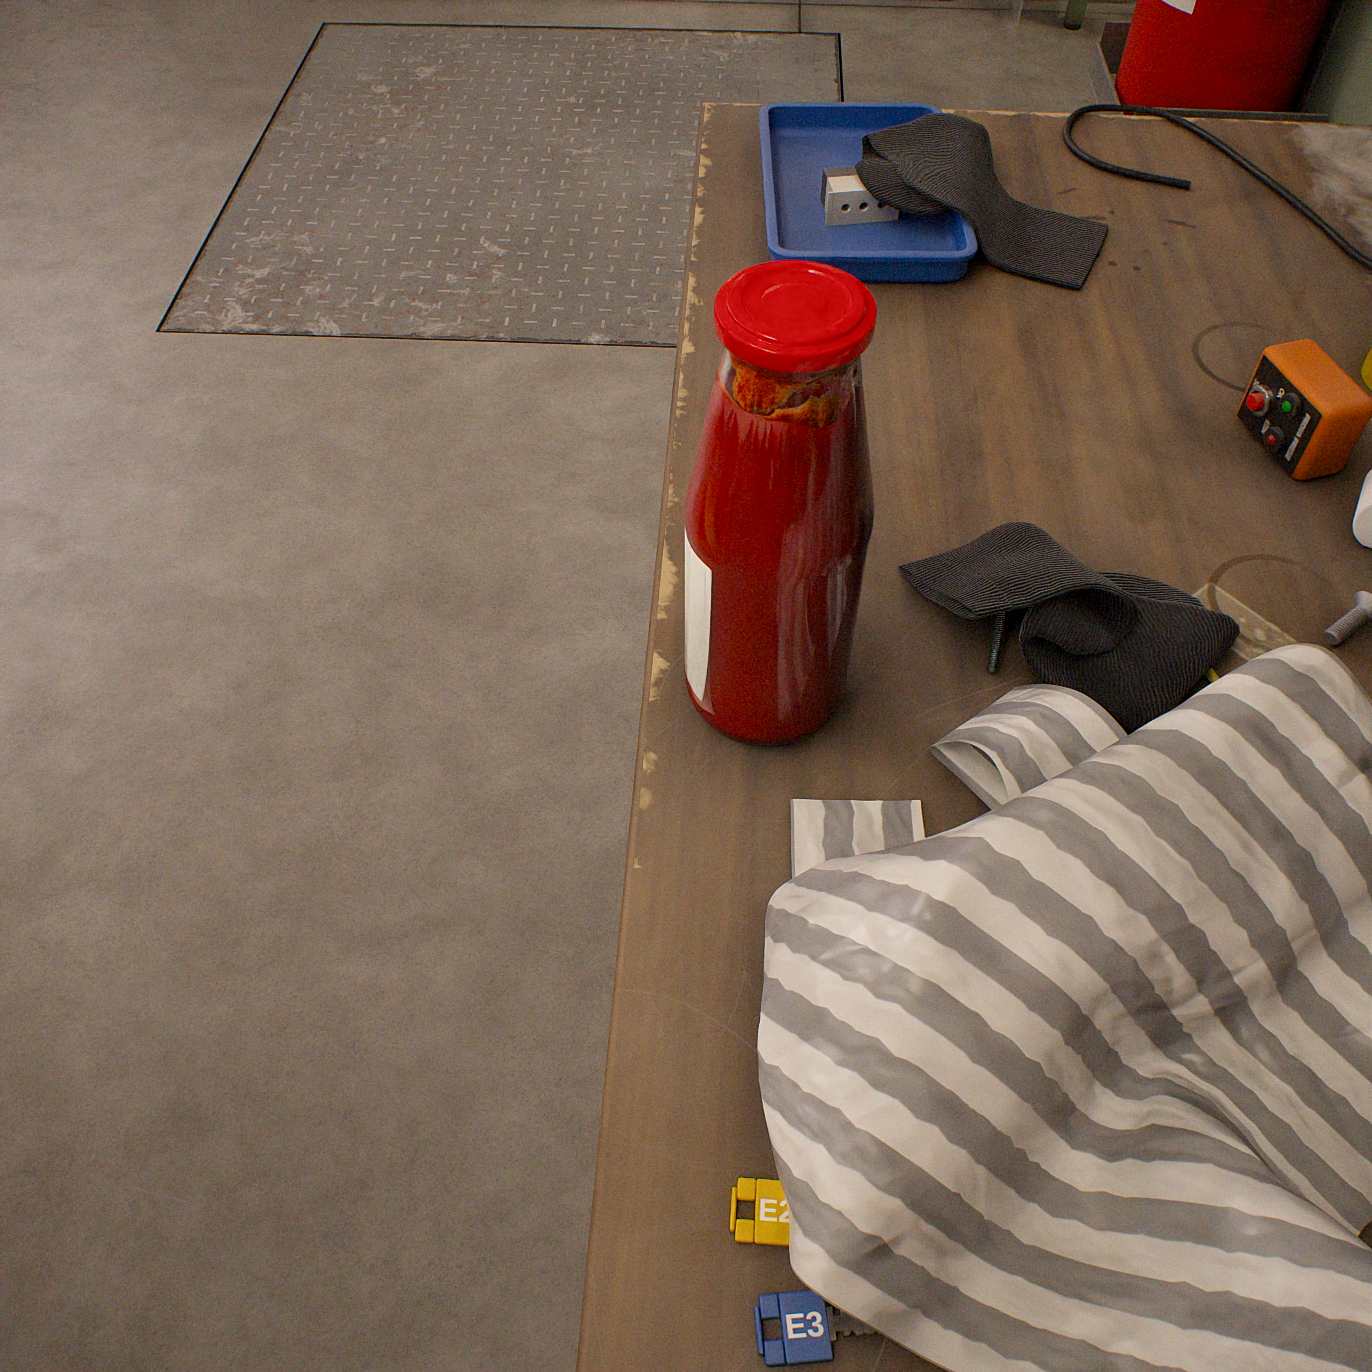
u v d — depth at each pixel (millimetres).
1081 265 832
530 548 1933
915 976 431
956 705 604
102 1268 1281
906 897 450
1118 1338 424
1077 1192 459
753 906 537
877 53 2971
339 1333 1243
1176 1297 422
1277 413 699
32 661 1794
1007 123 959
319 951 1507
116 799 1645
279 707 1740
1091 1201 456
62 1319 1251
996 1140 429
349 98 2843
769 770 581
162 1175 1341
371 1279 1275
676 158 2667
